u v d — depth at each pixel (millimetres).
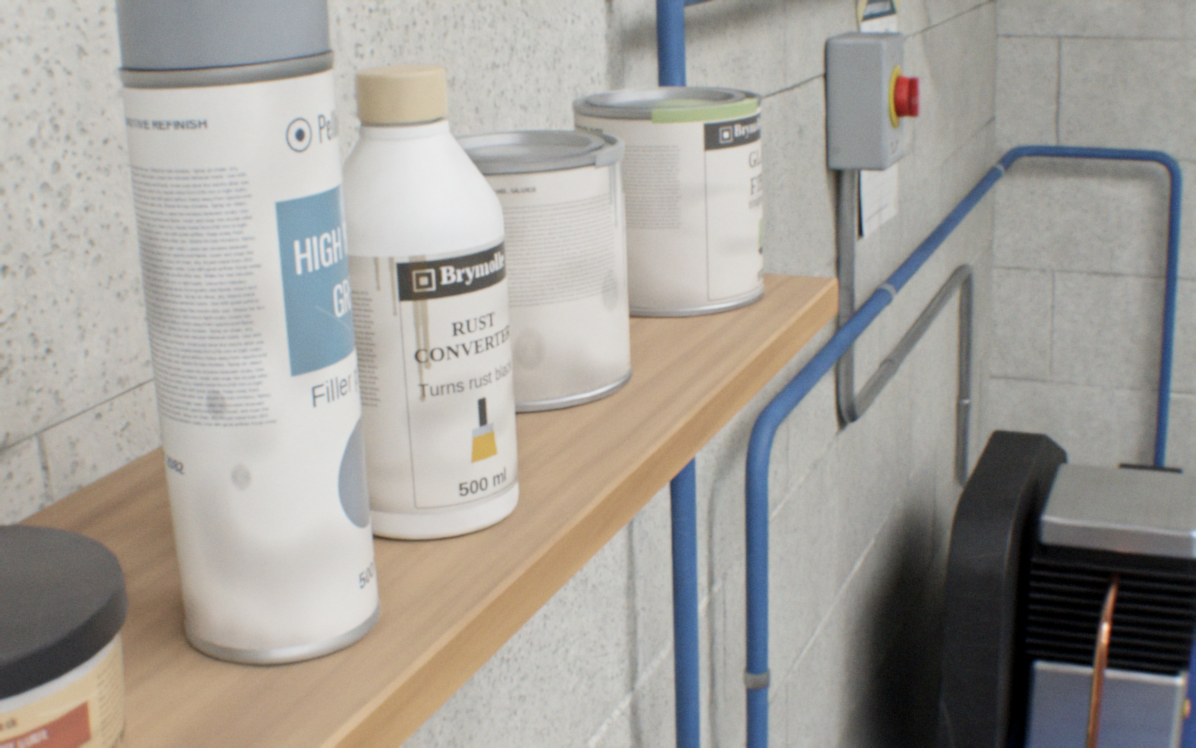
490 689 1093
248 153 465
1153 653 1956
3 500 639
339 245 497
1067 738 2032
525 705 1150
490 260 591
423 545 604
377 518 607
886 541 2311
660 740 1437
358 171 581
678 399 762
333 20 844
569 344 748
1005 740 2086
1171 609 1930
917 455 2479
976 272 2885
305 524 502
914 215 2314
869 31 1960
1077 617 1997
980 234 2904
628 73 1238
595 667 1273
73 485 682
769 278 986
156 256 480
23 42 628
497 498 615
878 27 2003
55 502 663
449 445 596
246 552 500
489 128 1026
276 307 480
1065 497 2024
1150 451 3046
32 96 636
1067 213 2981
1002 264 3061
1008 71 2948
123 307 702
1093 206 2957
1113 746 2010
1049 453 2268
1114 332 3010
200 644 520
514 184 720
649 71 1279
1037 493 2164
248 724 475
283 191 473
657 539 1384
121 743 436
